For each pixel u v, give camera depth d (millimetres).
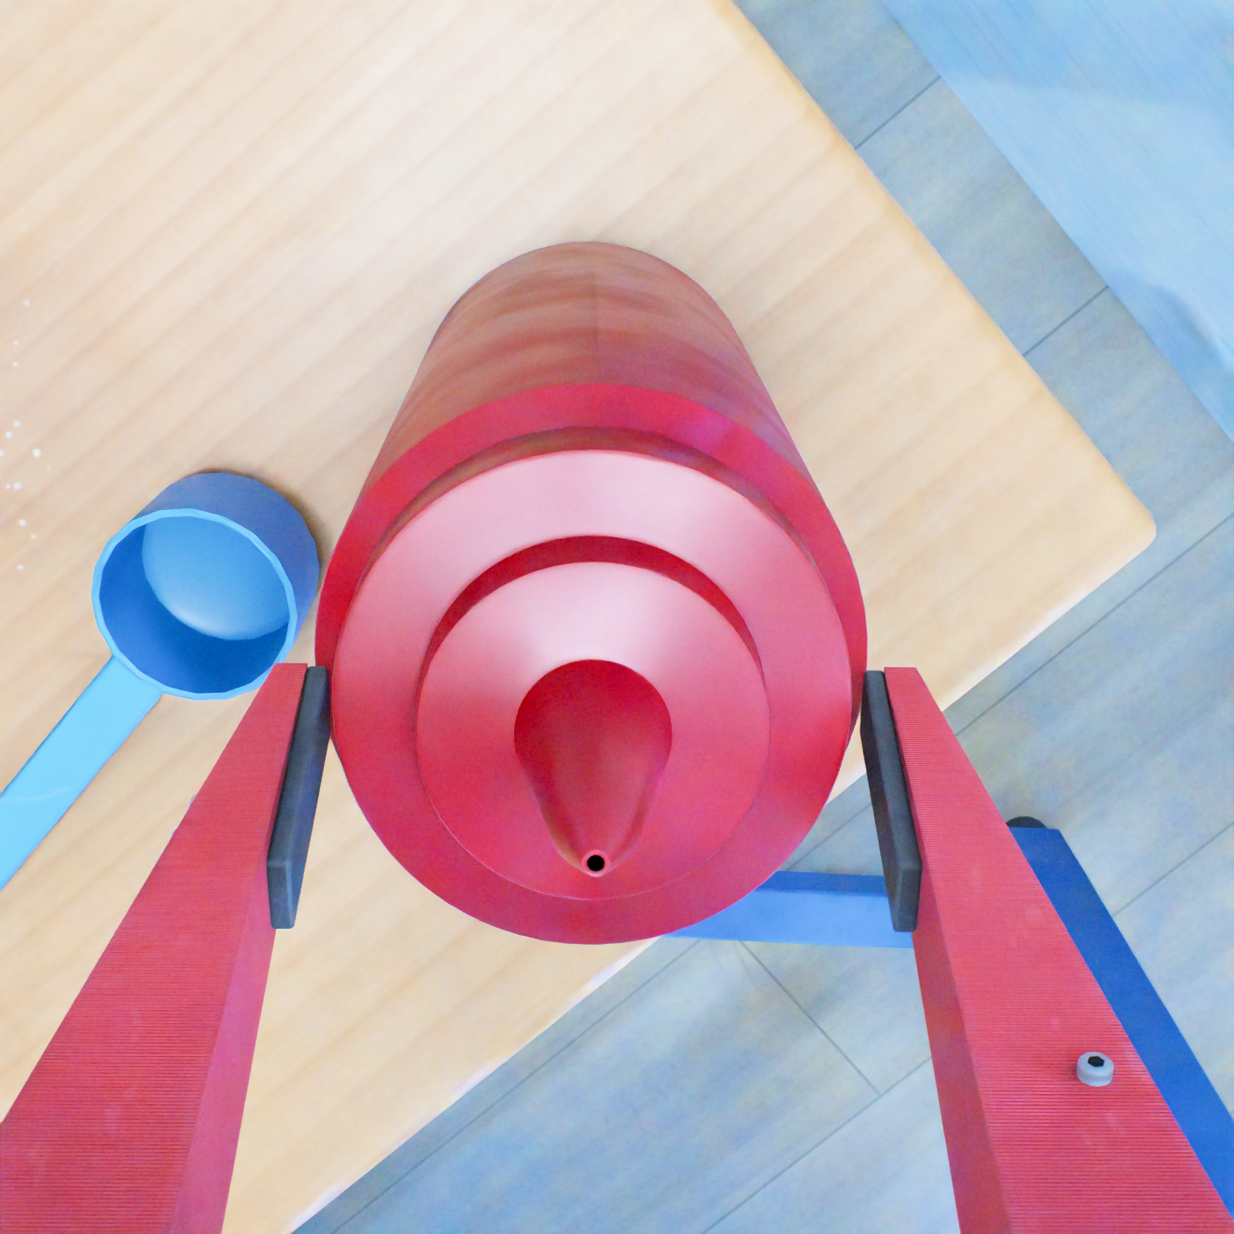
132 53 359
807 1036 1379
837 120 1247
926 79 1243
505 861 204
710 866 215
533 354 243
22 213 365
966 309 372
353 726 211
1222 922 1367
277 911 199
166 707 385
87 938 395
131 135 362
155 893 188
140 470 375
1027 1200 157
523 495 206
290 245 367
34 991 397
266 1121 404
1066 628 1320
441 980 398
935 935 189
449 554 207
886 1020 1378
